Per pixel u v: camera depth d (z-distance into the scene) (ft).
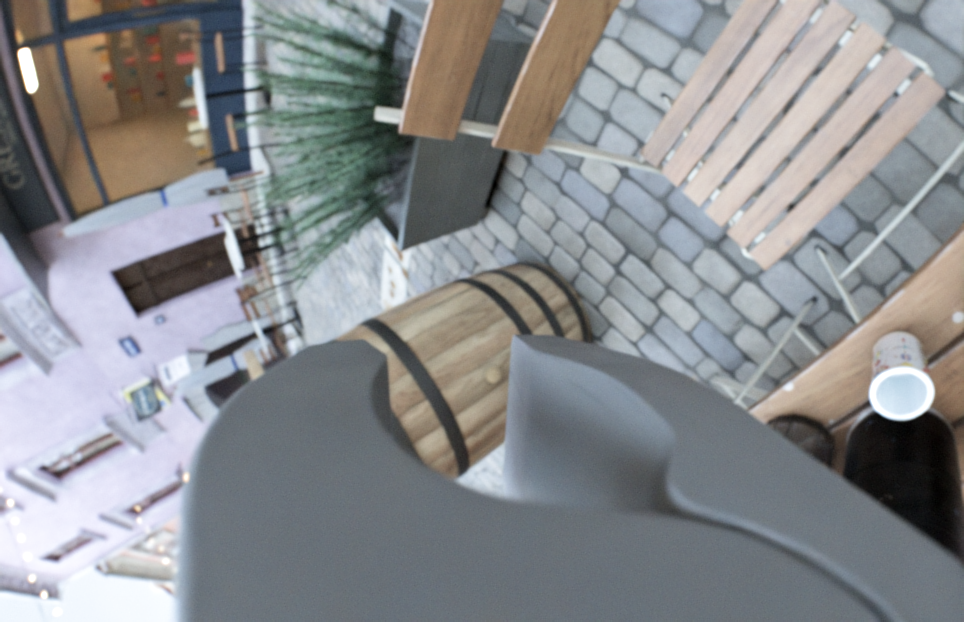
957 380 0.757
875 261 2.692
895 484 0.657
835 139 1.401
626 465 0.206
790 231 1.662
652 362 0.264
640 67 3.294
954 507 0.563
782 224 1.674
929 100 1.115
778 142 1.552
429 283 7.107
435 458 3.024
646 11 3.034
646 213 3.843
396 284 8.113
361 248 8.748
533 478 0.298
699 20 2.835
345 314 11.747
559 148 1.737
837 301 3.009
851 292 2.909
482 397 3.383
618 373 0.234
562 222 4.565
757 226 1.751
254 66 10.949
